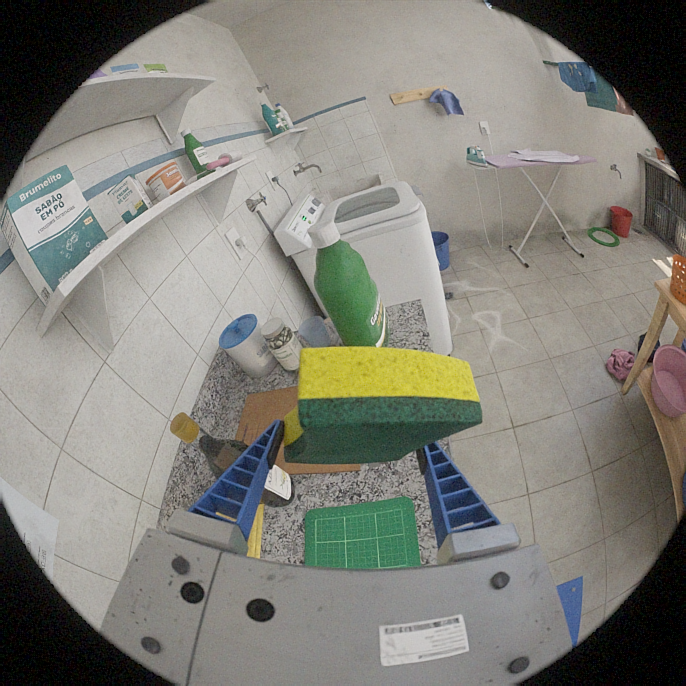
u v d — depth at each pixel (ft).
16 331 0.691
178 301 2.095
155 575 0.166
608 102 2.122
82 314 1.172
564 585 1.820
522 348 4.748
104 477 1.114
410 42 3.426
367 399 0.284
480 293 6.170
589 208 5.730
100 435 1.186
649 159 2.910
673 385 2.155
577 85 2.361
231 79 3.179
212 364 2.333
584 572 1.791
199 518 0.276
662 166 2.432
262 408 2.049
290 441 0.467
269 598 0.176
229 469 0.379
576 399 3.606
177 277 2.111
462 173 6.021
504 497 3.222
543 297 5.314
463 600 0.167
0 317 0.566
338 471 1.495
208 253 2.558
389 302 4.314
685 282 1.235
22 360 0.726
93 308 1.139
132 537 1.115
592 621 1.060
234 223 3.078
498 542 0.245
